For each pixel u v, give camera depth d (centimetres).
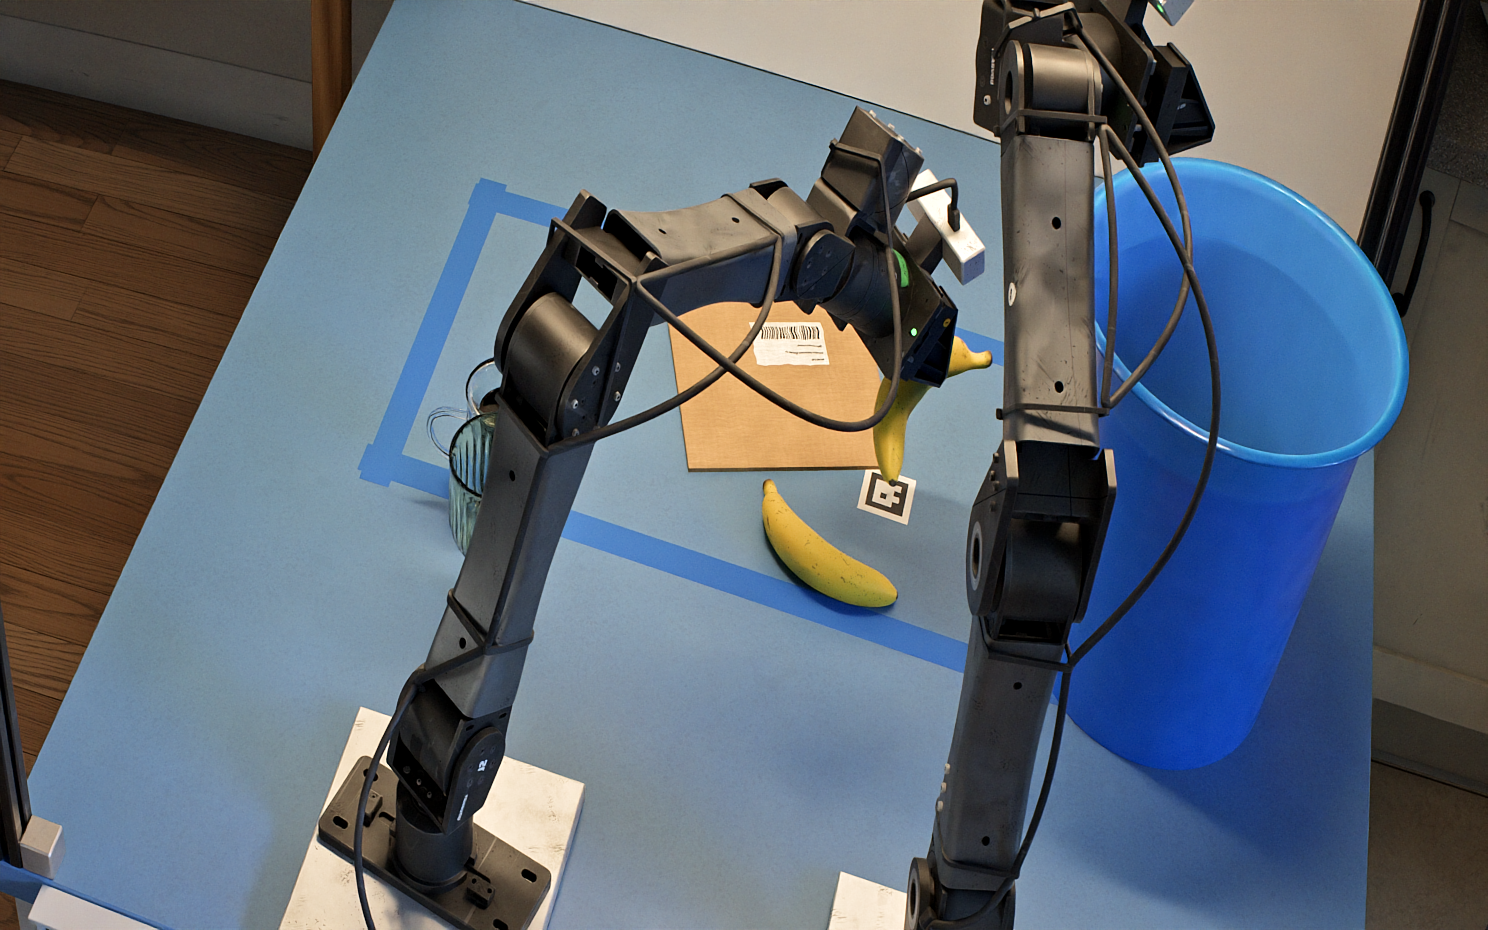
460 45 243.9
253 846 182.5
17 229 352.8
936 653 197.7
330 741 189.0
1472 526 269.4
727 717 192.5
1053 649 149.4
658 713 192.4
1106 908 182.9
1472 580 274.4
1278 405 191.3
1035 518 143.6
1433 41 209.9
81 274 347.2
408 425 210.3
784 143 237.1
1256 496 169.1
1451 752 299.9
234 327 341.7
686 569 201.8
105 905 178.7
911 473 210.1
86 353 337.2
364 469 206.8
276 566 199.7
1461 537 271.0
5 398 331.2
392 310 219.1
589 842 184.4
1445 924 288.6
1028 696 152.5
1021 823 159.3
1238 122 227.3
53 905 178.6
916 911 164.4
